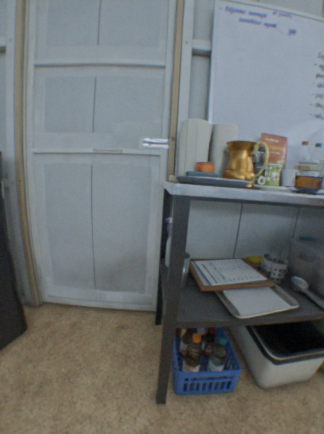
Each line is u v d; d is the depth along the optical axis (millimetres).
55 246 1052
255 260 890
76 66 844
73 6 775
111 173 973
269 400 606
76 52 828
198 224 1023
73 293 1124
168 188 505
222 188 417
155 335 947
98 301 1124
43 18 781
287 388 646
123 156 955
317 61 786
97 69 852
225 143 733
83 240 1048
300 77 804
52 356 752
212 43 763
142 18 802
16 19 716
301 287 636
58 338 857
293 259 981
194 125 712
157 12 797
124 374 710
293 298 594
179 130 867
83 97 882
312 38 761
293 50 774
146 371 732
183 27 758
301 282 685
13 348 756
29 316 973
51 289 1115
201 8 778
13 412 514
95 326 973
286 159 832
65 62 816
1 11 744
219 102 829
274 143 815
